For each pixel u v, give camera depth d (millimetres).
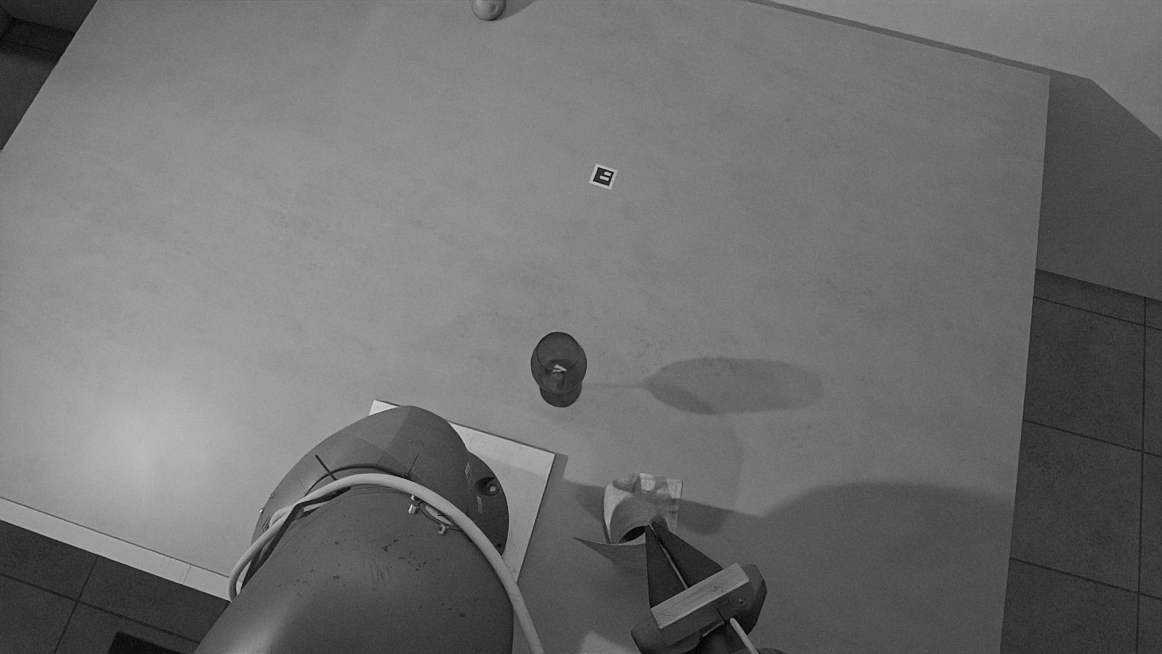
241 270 1169
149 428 1083
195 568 1021
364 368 1116
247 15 1339
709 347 1128
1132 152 1524
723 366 1118
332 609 239
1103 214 1758
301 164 1234
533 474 1047
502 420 1090
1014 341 1133
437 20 1335
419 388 1105
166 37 1322
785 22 1336
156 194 1214
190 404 1096
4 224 1196
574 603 1005
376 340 1130
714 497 1053
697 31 1328
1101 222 1791
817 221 1201
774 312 1148
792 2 1405
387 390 1104
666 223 1199
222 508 1045
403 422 638
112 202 1209
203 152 1241
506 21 1334
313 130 1256
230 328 1136
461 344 1129
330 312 1146
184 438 1079
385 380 1109
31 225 1195
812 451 1075
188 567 1021
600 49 1314
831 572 1019
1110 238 1845
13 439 1077
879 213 1206
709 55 1310
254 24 1332
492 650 260
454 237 1189
